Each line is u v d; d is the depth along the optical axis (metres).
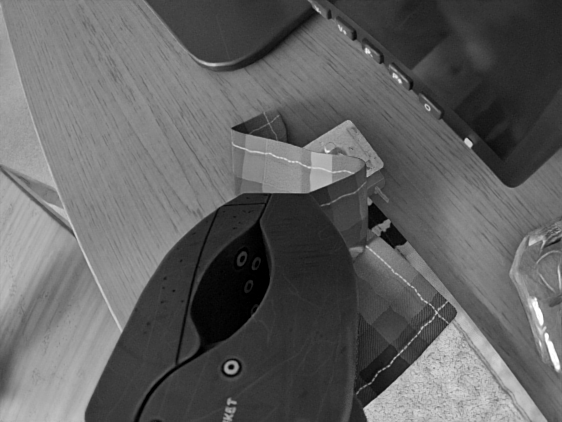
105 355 0.329
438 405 0.188
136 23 0.316
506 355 0.190
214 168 0.258
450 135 0.230
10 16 0.383
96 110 0.298
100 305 0.343
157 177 0.266
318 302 0.098
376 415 0.194
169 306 0.102
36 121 0.313
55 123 0.306
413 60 0.154
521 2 0.081
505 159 0.142
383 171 0.233
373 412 0.194
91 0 0.345
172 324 0.097
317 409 0.076
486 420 0.179
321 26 0.272
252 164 0.225
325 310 0.096
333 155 0.191
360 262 0.217
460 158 0.225
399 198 0.227
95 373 0.326
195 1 0.289
